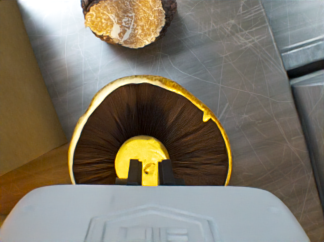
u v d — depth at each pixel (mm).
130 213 120
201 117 257
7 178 291
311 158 300
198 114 256
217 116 285
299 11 490
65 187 141
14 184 291
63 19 284
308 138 293
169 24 257
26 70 259
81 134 259
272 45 281
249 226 114
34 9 284
